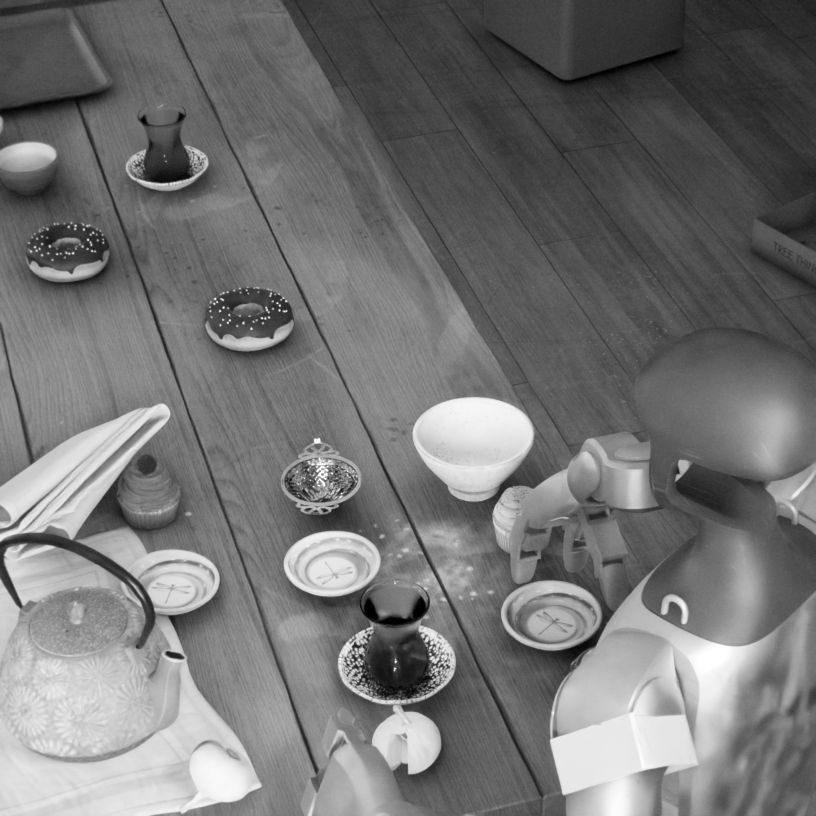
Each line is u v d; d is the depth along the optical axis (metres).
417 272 2.449
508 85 4.643
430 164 4.341
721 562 1.431
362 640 1.879
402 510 2.068
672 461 1.383
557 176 4.284
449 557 2.005
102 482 1.986
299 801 1.740
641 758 1.357
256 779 1.761
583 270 3.970
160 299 2.412
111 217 2.576
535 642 1.865
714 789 1.459
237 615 1.941
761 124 4.457
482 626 1.920
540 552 1.915
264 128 2.768
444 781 1.755
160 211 2.586
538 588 1.934
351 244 2.507
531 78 4.669
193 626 1.929
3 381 2.277
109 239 2.531
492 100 4.582
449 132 4.460
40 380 2.277
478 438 2.110
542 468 2.121
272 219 2.563
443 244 4.064
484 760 1.775
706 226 4.099
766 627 1.424
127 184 2.647
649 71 4.685
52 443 2.178
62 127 2.784
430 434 2.088
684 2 4.690
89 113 2.817
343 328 2.351
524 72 4.696
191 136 2.753
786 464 1.336
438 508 2.070
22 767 1.780
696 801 1.468
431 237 4.088
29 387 2.266
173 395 2.247
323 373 2.276
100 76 2.885
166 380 2.271
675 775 1.475
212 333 2.307
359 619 1.932
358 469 2.073
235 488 2.105
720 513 1.428
